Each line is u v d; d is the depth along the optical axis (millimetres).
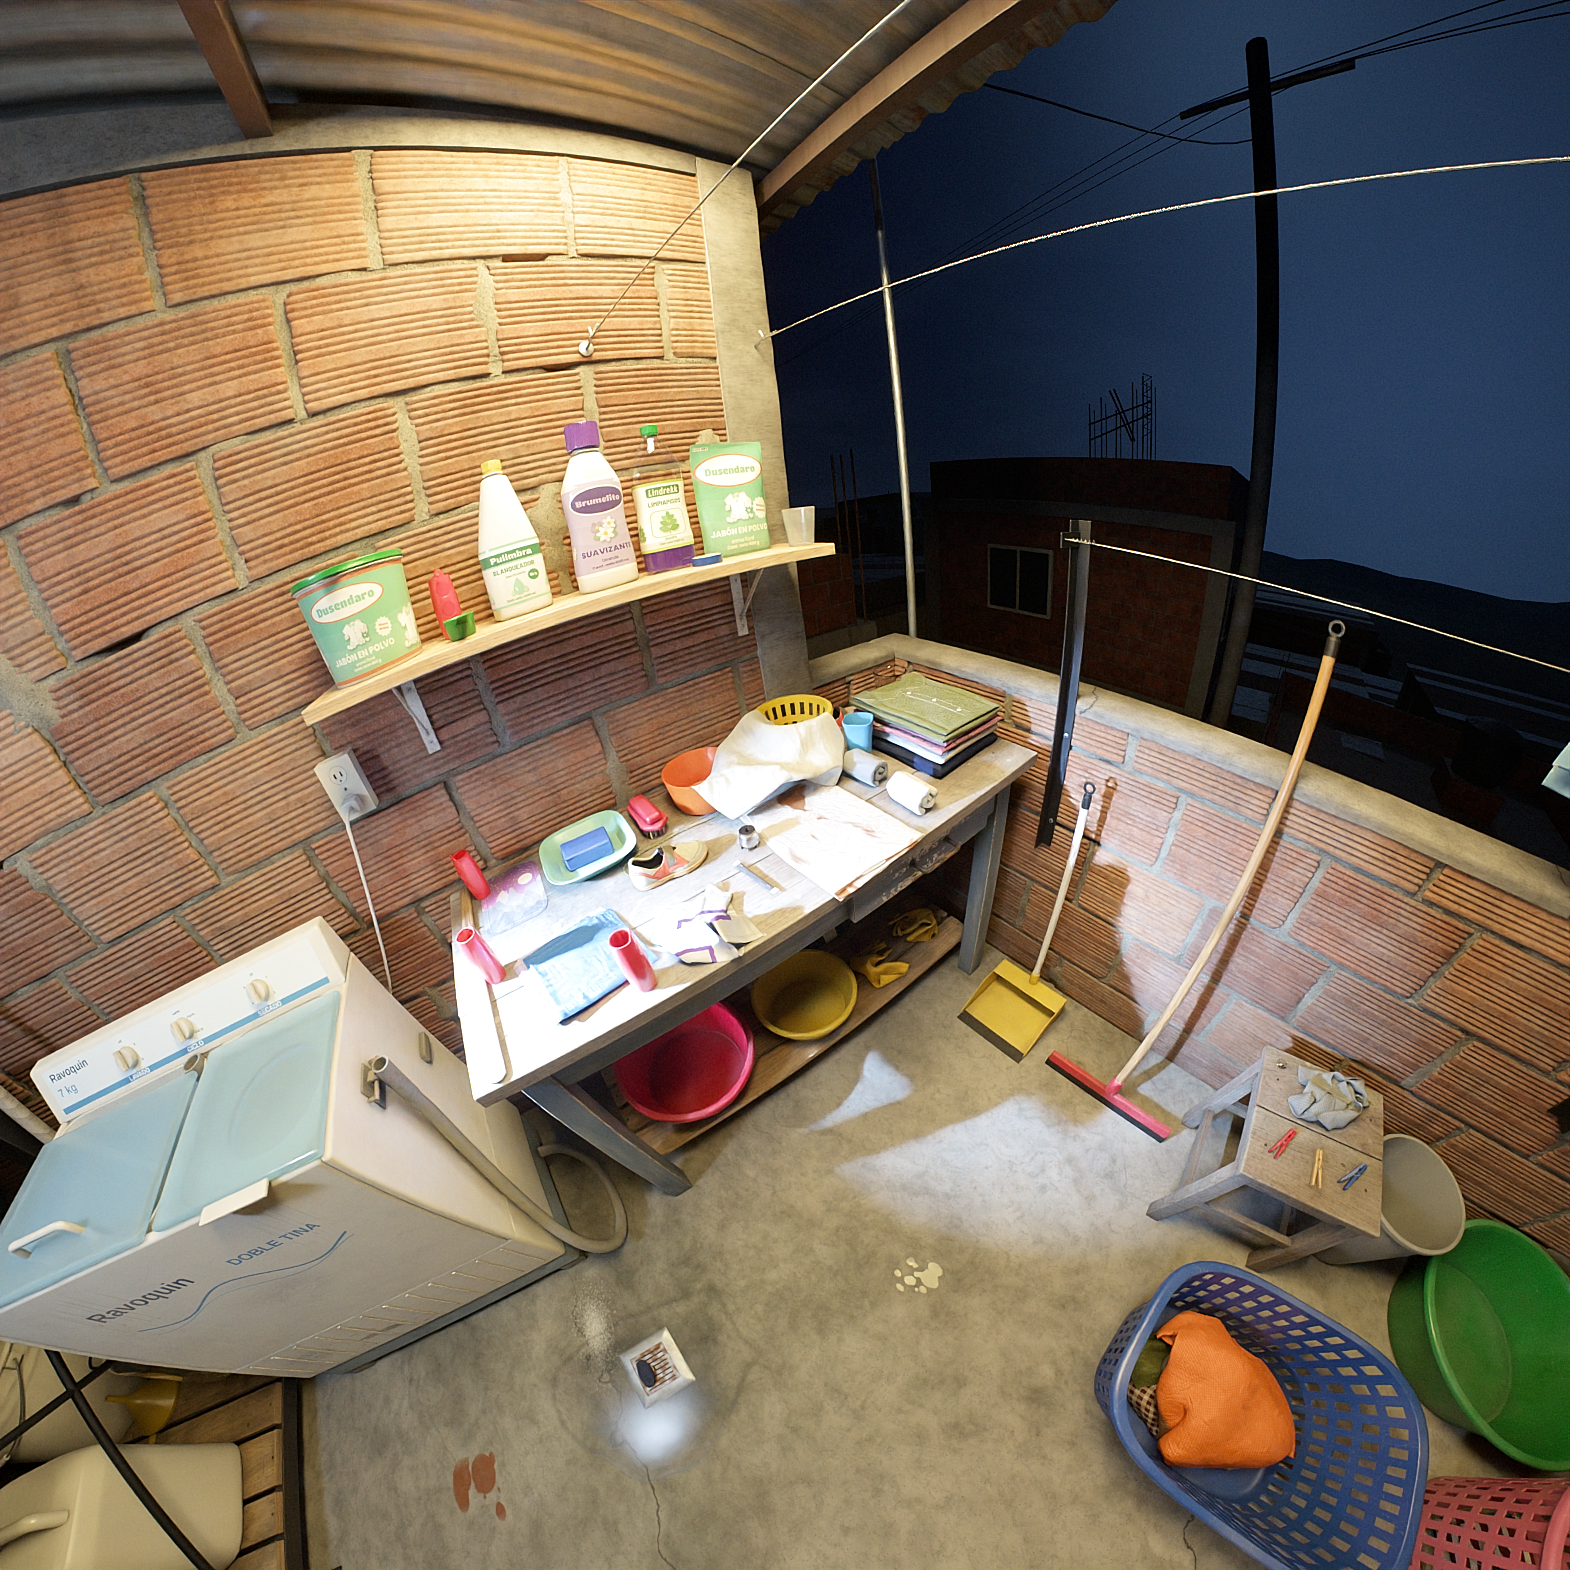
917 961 1334
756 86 366
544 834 902
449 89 234
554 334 558
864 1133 1037
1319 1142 470
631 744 967
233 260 210
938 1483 343
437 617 587
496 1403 419
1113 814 984
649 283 599
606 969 623
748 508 827
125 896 344
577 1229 799
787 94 382
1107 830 1013
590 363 624
